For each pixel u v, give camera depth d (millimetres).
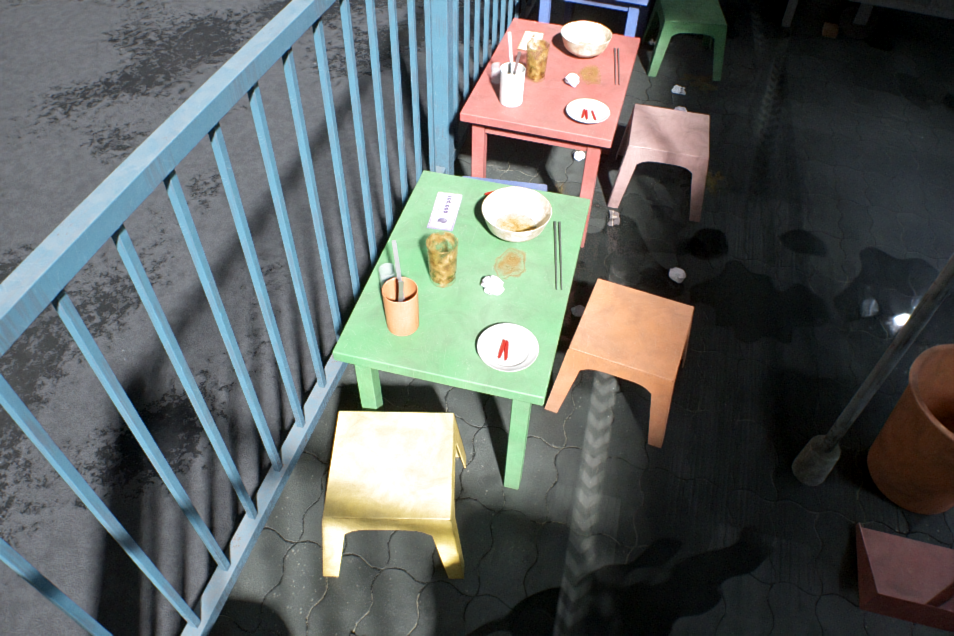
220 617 1582
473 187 1886
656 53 3109
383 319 1573
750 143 2850
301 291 1589
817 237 2479
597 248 2415
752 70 3243
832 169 2749
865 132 2931
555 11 3587
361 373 1596
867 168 2761
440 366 1490
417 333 1549
